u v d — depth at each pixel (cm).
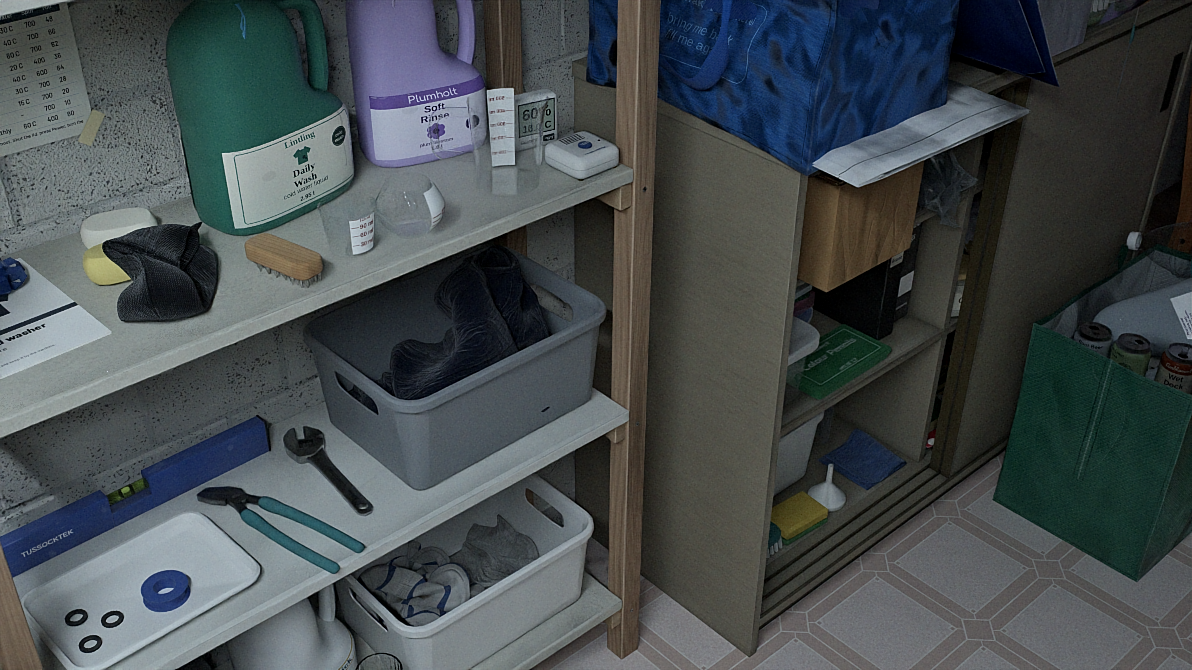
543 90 164.3
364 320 177.8
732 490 198.3
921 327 227.0
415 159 161.2
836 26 156.3
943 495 246.7
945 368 265.3
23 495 157.3
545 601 195.7
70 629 145.9
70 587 151.2
